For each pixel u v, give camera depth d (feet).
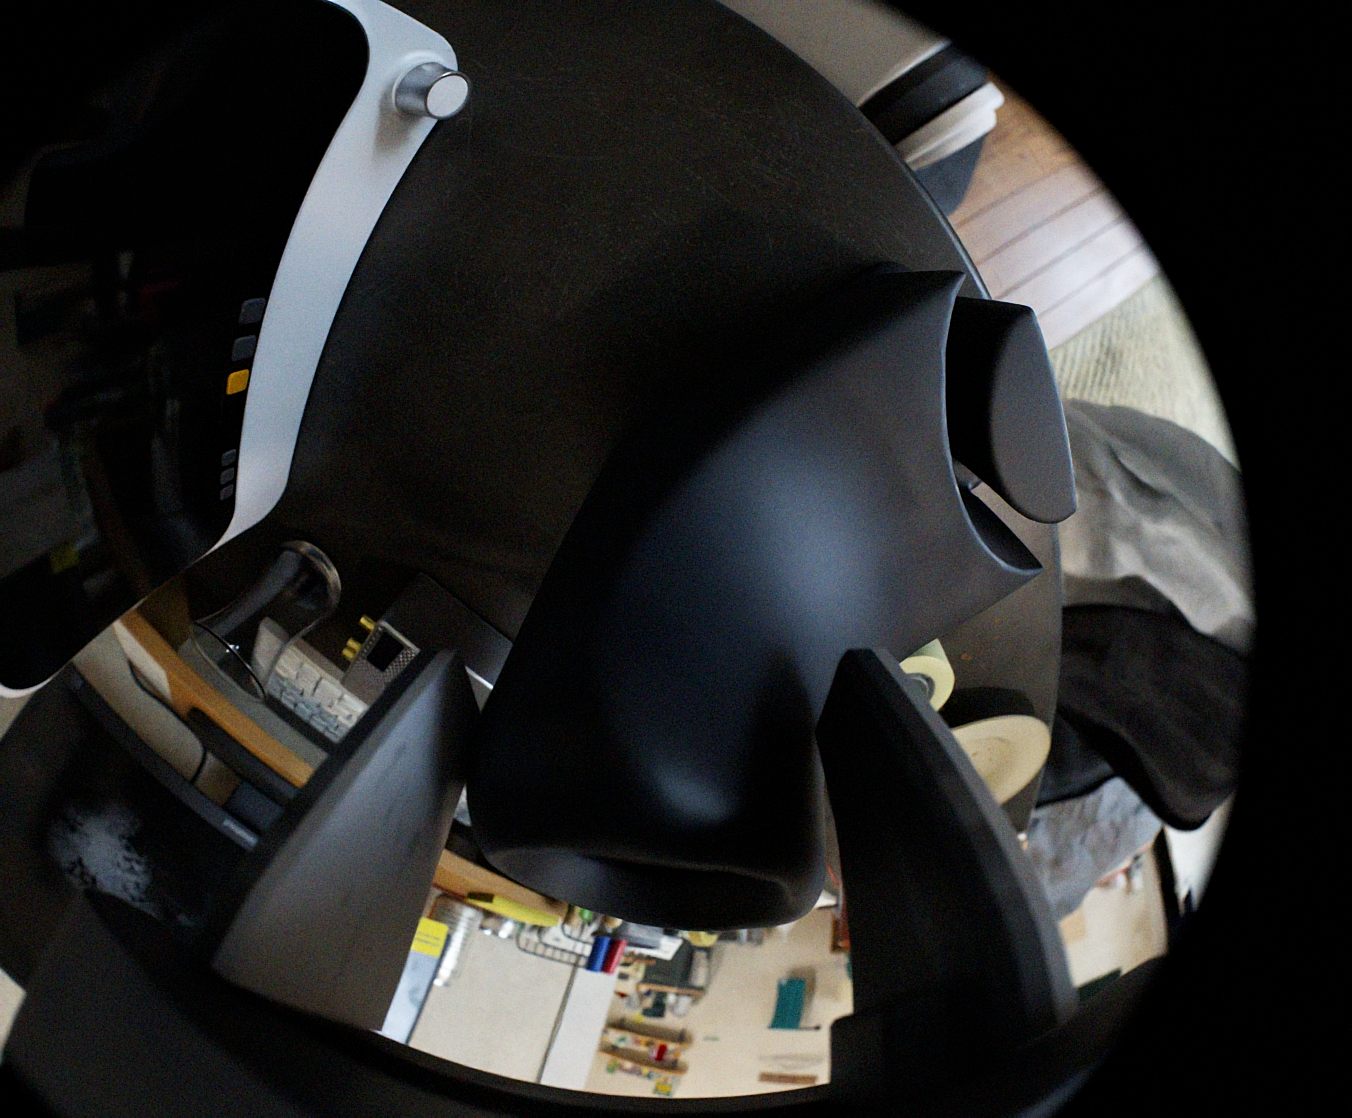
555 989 1.777
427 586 0.662
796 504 0.219
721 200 0.233
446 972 1.224
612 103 0.180
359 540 0.674
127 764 0.746
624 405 0.415
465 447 0.504
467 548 0.619
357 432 0.526
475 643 0.674
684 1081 6.321
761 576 0.215
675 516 0.207
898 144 0.212
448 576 0.670
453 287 0.361
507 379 0.428
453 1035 1.335
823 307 0.233
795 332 0.239
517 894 1.108
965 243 0.911
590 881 0.267
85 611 0.310
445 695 0.218
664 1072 6.515
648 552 0.196
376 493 0.594
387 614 0.596
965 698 0.498
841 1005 5.460
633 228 0.279
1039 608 0.343
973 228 0.801
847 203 0.186
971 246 0.898
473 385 0.443
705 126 0.178
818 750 0.222
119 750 0.741
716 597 0.199
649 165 0.226
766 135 0.165
